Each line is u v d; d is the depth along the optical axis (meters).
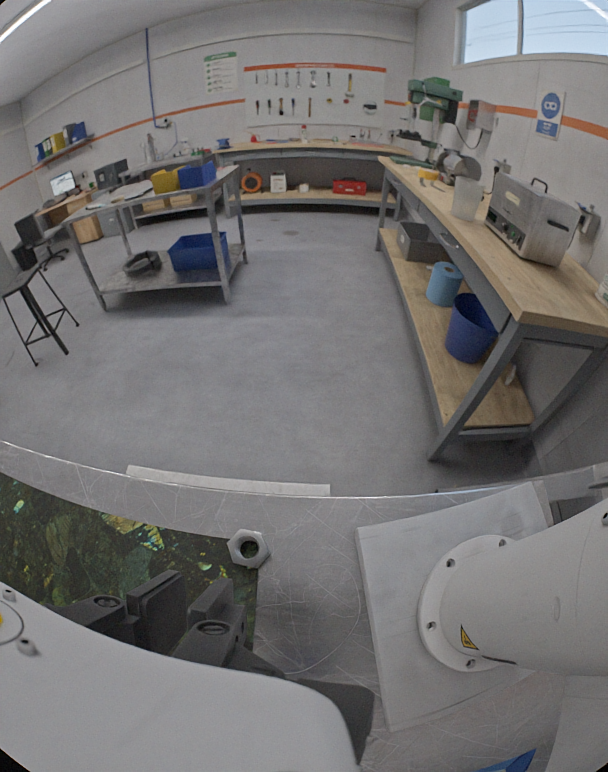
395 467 1.251
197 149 2.806
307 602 0.194
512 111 0.930
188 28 1.517
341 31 1.708
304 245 2.634
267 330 1.828
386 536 0.218
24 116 1.671
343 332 1.821
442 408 1.161
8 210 2.336
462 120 1.496
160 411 1.424
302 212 3.291
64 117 2.041
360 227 2.983
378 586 0.190
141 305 2.047
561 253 0.678
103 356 1.687
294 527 0.237
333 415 1.430
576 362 0.899
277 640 0.171
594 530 0.070
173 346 1.738
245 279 2.230
